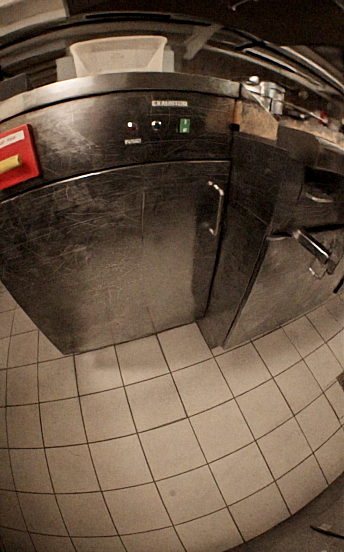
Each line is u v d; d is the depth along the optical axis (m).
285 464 0.521
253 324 0.697
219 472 0.542
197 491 0.490
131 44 1.207
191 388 0.803
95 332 0.714
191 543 0.314
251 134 0.326
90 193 0.376
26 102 0.190
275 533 0.272
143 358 0.904
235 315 0.628
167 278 0.641
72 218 0.399
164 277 0.634
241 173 0.408
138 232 0.488
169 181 0.417
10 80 0.173
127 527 0.367
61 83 0.192
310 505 0.335
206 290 0.760
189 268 0.643
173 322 0.843
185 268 0.637
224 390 0.790
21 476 0.442
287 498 0.405
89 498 0.444
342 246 0.273
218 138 0.377
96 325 0.687
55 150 0.291
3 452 0.497
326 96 2.189
